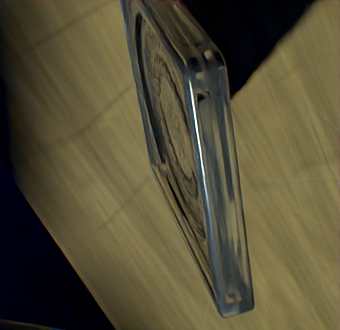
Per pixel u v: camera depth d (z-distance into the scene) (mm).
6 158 184
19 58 173
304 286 226
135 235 203
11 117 179
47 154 186
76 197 194
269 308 227
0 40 170
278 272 221
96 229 199
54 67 176
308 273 224
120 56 179
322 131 202
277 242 216
